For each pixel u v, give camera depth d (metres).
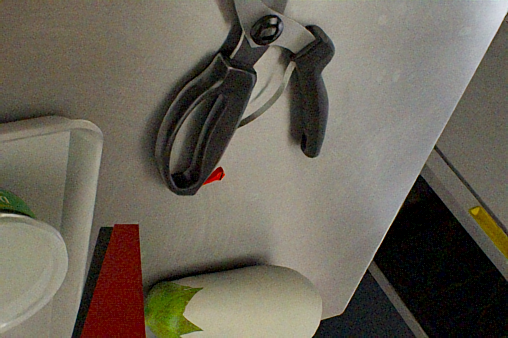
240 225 0.741
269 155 0.688
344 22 0.616
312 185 0.748
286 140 0.684
